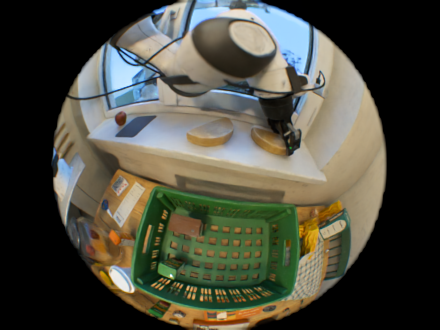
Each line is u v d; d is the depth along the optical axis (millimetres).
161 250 233
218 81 89
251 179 326
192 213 346
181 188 470
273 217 298
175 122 310
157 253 209
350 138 116
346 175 214
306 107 231
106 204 273
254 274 208
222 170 313
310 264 177
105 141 236
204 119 335
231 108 305
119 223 250
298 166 237
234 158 228
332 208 270
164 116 339
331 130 185
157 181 472
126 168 455
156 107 344
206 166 311
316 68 111
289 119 166
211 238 304
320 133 242
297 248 150
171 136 258
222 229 320
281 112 157
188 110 350
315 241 189
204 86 109
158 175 417
